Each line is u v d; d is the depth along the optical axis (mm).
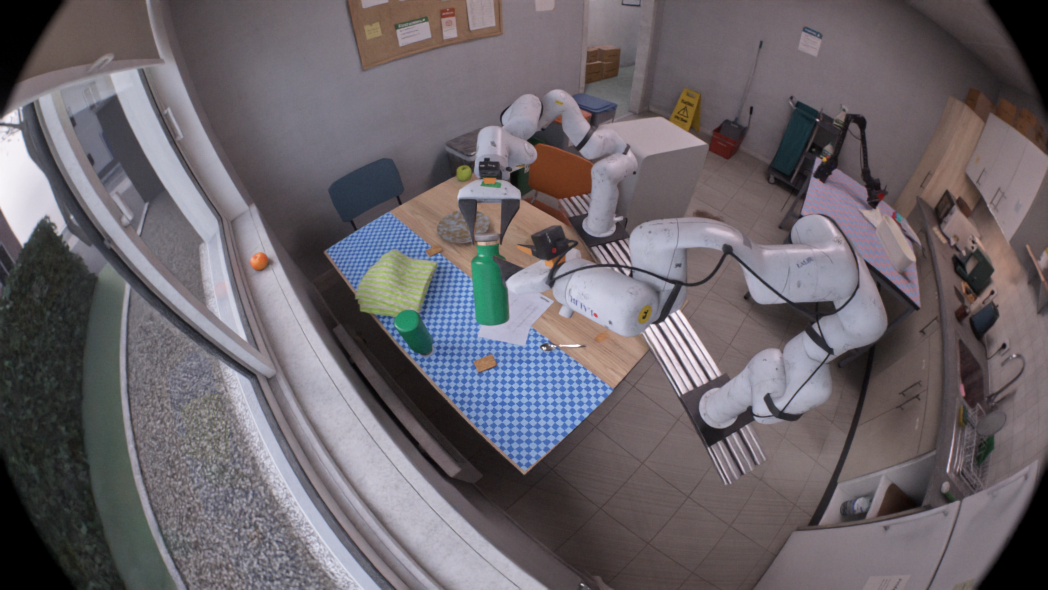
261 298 814
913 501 599
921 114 1303
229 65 909
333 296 2081
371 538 446
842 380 1562
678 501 1285
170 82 545
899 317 1126
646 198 1739
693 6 2449
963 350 686
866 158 1281
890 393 1077
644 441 1493
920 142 1480
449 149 2119
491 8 1655
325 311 1714
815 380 452
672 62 3164
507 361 1001
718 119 3271
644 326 409
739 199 2683
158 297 344
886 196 2140
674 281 409
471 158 2031
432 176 2329
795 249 358
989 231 751
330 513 430
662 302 426
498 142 740
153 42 360
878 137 1886
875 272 1158
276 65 1096
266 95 1163
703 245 369
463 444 1512
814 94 2201
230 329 529
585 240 1245
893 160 1868
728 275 2129
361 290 1103
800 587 628
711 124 3382
